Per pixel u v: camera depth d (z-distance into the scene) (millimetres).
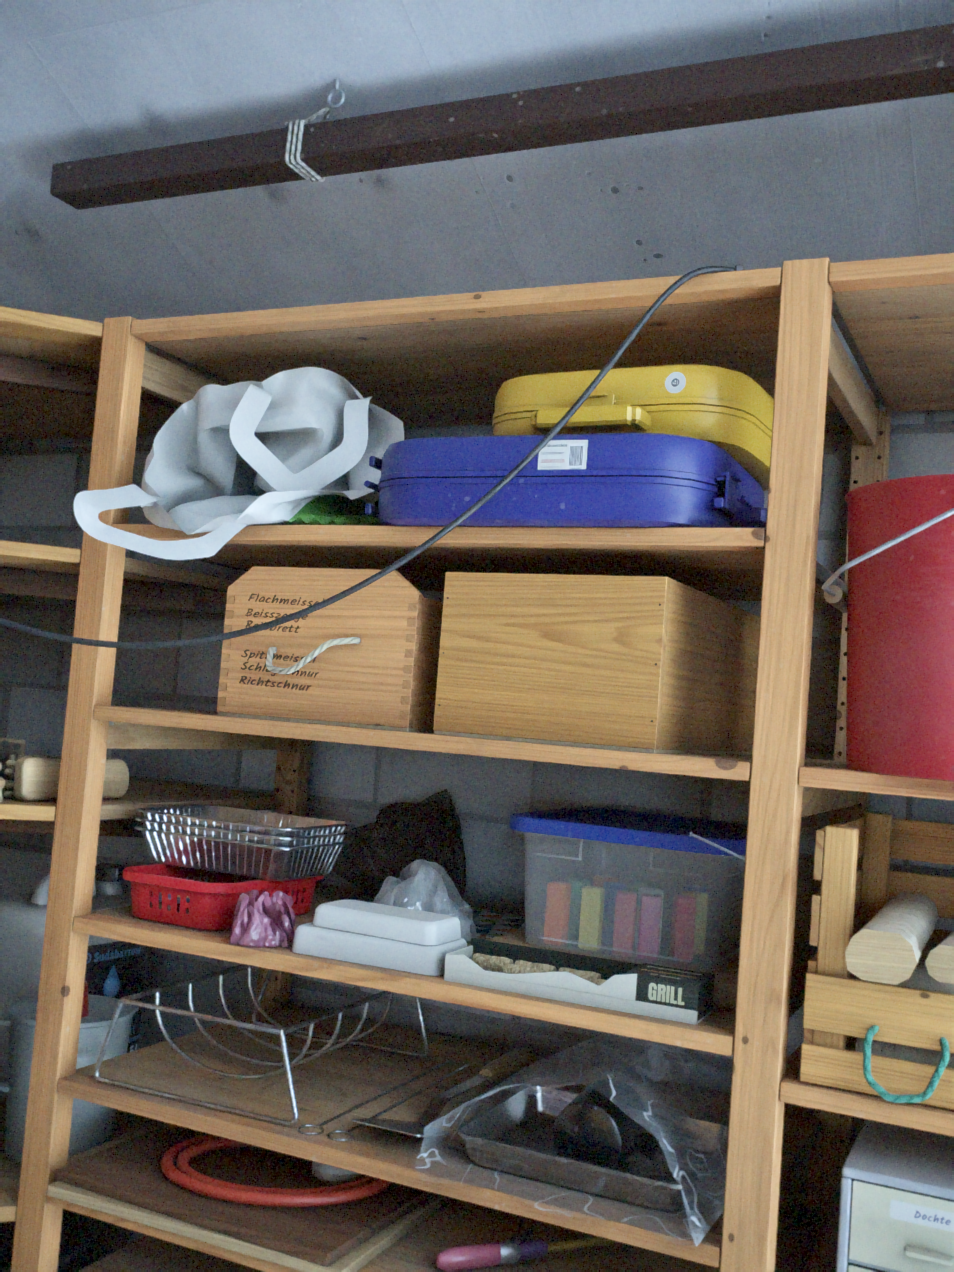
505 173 1506
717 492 1250
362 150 1418
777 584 1183
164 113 1561
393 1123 1382
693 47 1295
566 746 1260
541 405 1351
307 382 1530
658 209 1495
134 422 1569
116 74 1525
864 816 1437
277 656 1444
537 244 1595
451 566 1560
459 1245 1414
